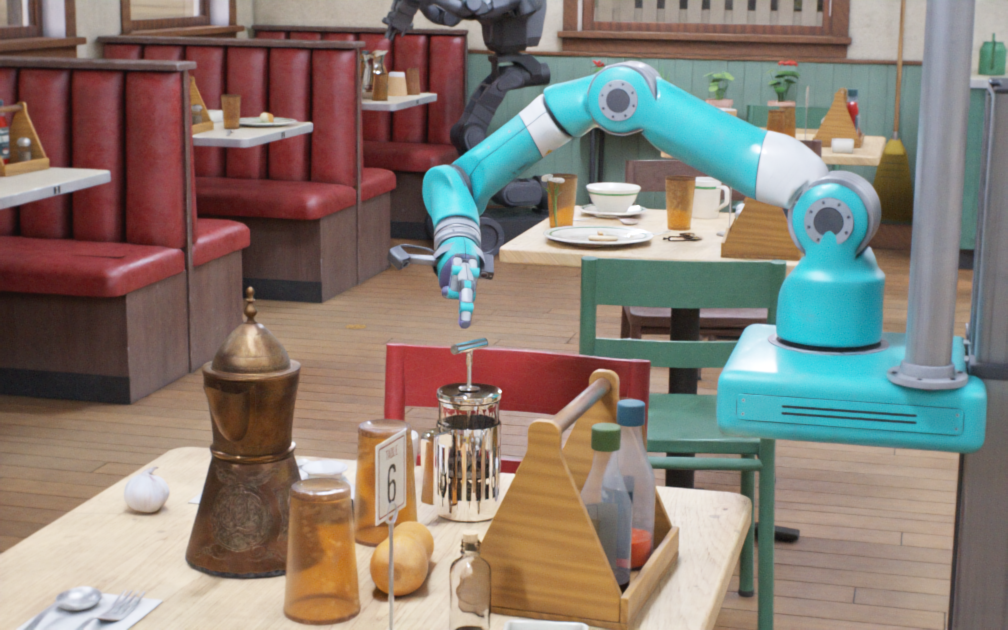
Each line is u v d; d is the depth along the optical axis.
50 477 4.656
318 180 7.348
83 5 7.458
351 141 7.338
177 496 2.041
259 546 1.772
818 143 5.608
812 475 4.772
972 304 2.115
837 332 2.060
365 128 9.088
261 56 7.371
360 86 7.405
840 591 3.882
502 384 2.490
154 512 1.981
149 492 1.961
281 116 7.354
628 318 4.784
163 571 1.789
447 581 1.772
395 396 2.501
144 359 5.511
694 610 1.701
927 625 3.688
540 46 8.951
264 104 7.402
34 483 4.600
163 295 5.619
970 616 2.025
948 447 1.925
